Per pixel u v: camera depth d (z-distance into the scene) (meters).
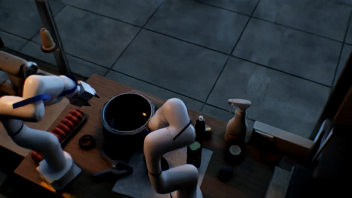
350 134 1.012
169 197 1.571
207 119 1.826
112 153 1.716
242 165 1.666
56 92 1.405
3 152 2.774
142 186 1.611
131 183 1.621
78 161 1.693
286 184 1.522
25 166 1.681
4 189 2.587
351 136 1.012
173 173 1.332
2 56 1.909
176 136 1.205
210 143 1.741
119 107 1.745
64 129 1.734
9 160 2.592
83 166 1.677
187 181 1.333
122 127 1.786
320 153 1.279
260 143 1.674
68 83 1.506
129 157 1.702
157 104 1.833
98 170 1.663
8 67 1.874
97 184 1.621
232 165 1.667
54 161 1.514
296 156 1.682
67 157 1.618
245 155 1.697
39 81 1.287
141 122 1.801
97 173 1.615
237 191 1.589
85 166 1.677
